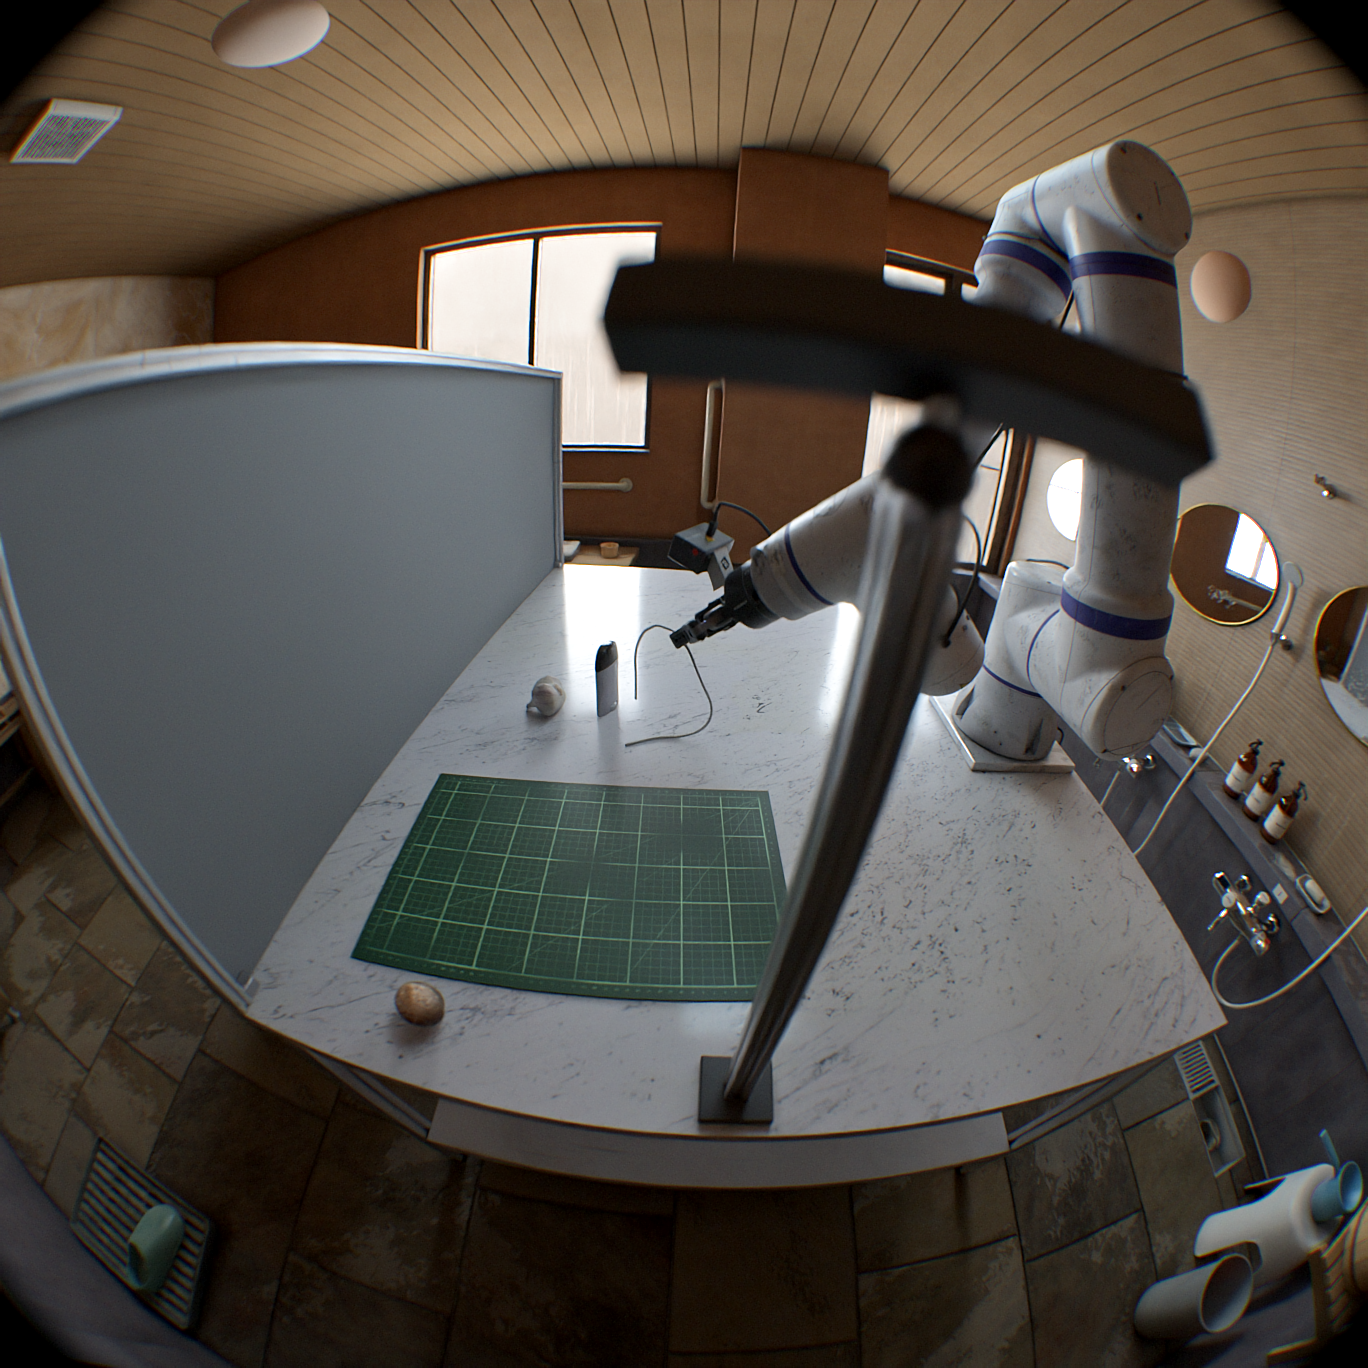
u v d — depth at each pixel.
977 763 0.736
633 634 1.088
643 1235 0.628
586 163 1.590
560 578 1.378
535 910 0.499
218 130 0.476
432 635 0.785
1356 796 0.569
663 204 1.786
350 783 0.578
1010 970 0.442
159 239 0.905
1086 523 0.479
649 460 2.495
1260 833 0.864
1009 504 2.513
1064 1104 0.510
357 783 0.594
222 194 0.876
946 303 0.091
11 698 0.988
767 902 0.529
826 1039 0.394
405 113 0.882
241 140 0.604
